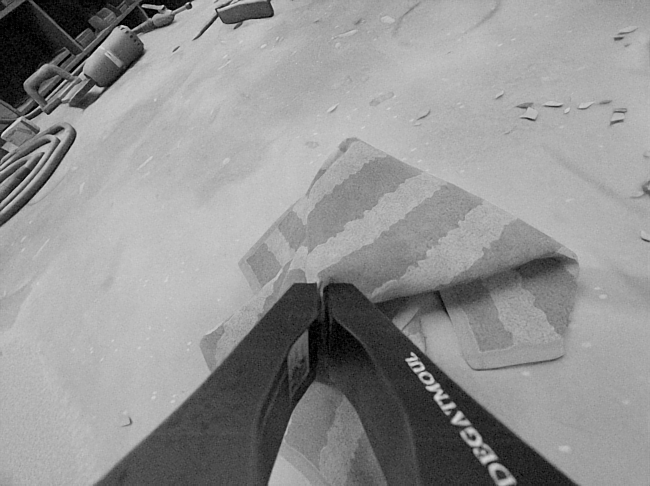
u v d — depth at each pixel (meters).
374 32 0.261
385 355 0.061
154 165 0.316
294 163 0.213
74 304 0.241
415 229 0.102
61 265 0.288
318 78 0.262
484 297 0.112
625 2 0.161
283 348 0.063
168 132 0.347
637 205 0.110
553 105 0.145
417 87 0.198
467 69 0.187
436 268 0.094
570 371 0.095
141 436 0.150
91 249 0.278
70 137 0.505
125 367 0.180
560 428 0.089
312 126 0.227
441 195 0.113
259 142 0.248
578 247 0.111
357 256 0.097
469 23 0.210
